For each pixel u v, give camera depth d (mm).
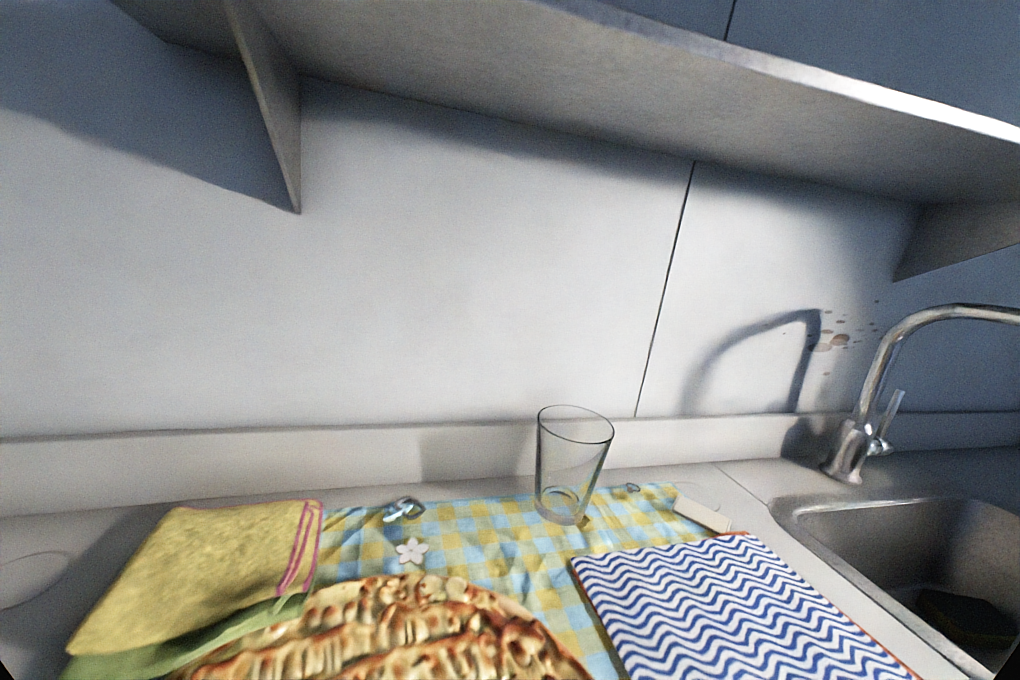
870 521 580
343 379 446
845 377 687
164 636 279
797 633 356
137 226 357
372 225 411
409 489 476
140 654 273
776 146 394
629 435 564
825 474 636
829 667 331
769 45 478
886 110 283
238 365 412
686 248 525
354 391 454
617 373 550
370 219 409
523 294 479
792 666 327
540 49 246
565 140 442
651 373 567
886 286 651
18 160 326
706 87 273
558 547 416
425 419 488
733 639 341
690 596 375
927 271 614
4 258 340
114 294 367
